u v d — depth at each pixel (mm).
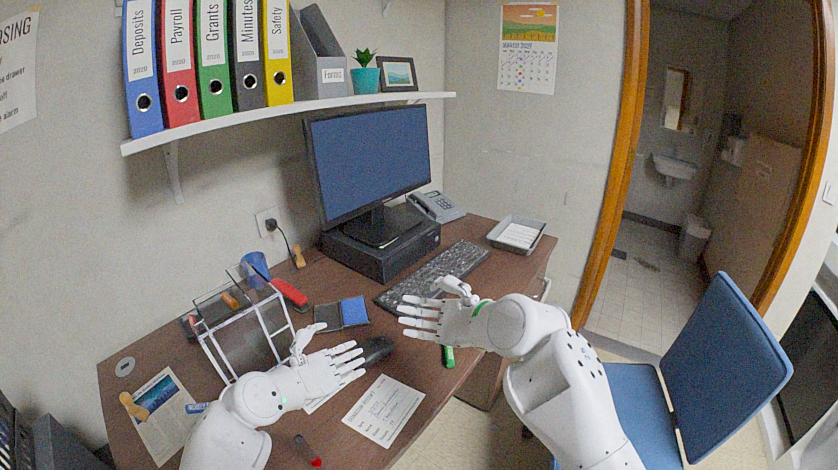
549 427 259
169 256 654
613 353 1462
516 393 304
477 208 1673
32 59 174
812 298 691
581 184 1280
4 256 207
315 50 755
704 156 2316
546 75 1178
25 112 207
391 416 511
